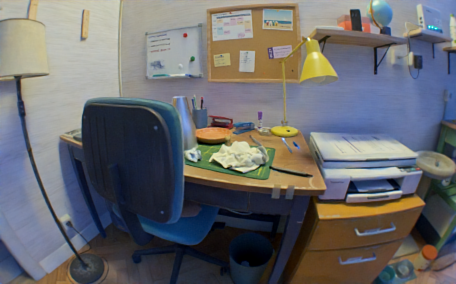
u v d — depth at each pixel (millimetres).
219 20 869
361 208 383
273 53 813
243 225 1002
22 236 372
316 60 474
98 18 913
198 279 630
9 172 413
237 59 872
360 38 540
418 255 302
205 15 901
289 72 803
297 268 443
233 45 868
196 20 920
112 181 400
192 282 609
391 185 379
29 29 360
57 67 694
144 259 725
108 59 1042
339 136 655
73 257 586
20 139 495
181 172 390
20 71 343
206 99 968
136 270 638
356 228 359
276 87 845
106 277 541
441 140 483
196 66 948
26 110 534
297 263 459
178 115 388
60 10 650
